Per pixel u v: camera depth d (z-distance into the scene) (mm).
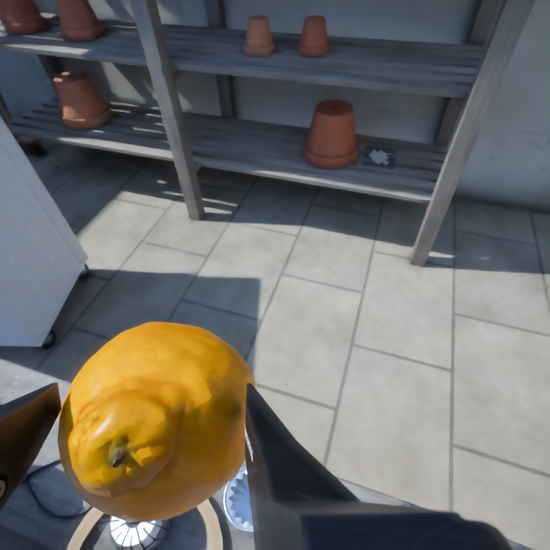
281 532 58
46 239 1263
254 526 92
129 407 95
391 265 1563
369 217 1776
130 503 104
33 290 1203
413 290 1469
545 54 1348
